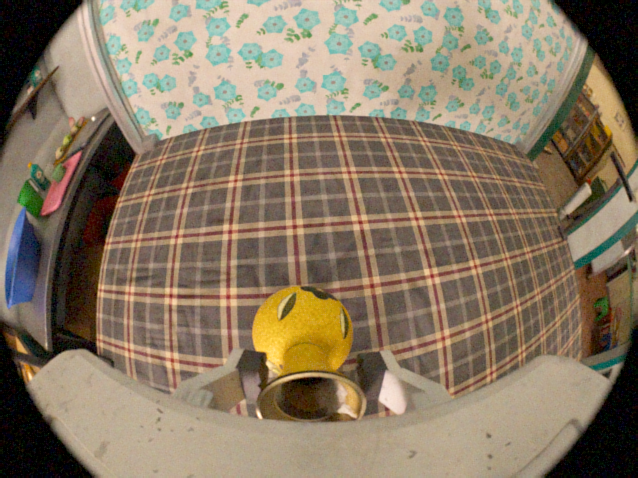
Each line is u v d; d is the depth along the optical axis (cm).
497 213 43.8
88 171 49.4
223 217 39.7
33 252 22.1
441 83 43.1
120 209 39.6
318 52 37.0
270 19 27.8
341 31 32.1
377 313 33.6
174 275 34.3
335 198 42.4
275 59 37.4
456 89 44.1
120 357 25.5
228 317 32.2
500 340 30.6
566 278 36.1
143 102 36.7
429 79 42.6
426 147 51.2
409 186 44.8
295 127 51.2
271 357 10.7
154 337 28.9
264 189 42.7
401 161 48.0
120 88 29.0
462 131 57.4
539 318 31.7
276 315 11.4
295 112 52.3
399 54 36.9
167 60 29.4
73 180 40.3
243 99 46.0
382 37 33.1
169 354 28.1
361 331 32.3
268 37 31.9
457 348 30.7
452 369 29.0
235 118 50.8
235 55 34.4
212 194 41.9
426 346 31.1
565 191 171.6
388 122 54.5
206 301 33.0
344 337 11.5
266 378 8.4
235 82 41.0
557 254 39.7
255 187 42.9
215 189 42.4
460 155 51.5
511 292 35.0
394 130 53.1
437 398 5.0
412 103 50.6
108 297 30.4
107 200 87.4
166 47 26.1
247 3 23.0
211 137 49.5
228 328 31.4
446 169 48.3
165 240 37.1
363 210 41.6
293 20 28.8
